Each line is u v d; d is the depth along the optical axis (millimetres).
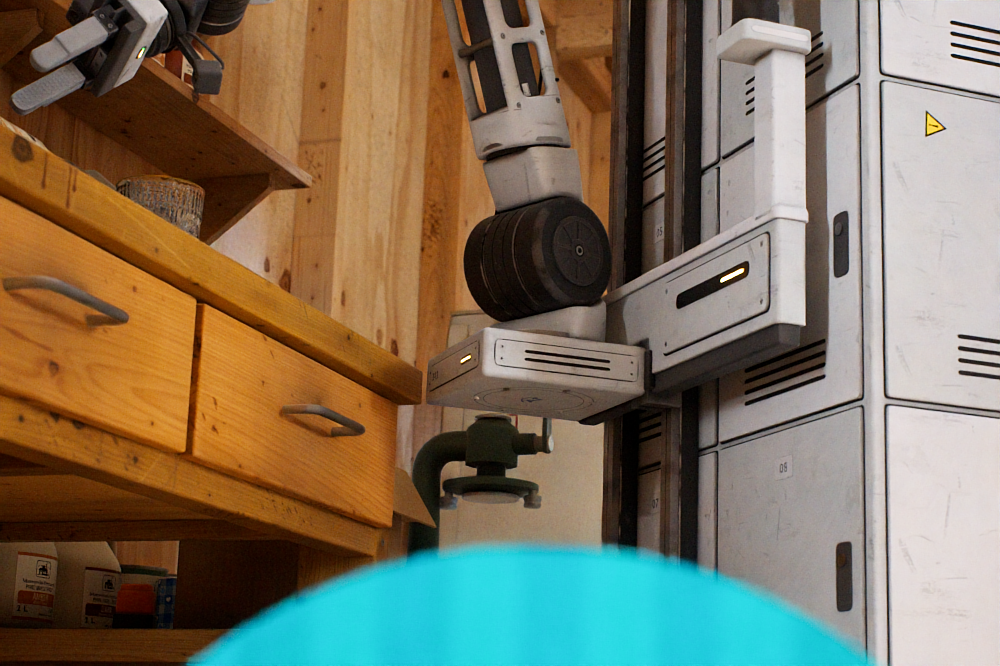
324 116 3480
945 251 1668
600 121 5359
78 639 2090
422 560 475
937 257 1664
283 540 2187
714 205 1925
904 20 1705
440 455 2543
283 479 1712
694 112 1974
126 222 1444
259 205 3317
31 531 2072
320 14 3536
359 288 3724
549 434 2515
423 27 4129
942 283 1660
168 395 1518
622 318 1958
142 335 1483
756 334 1691
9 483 1805
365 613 471
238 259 3230
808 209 1744
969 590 1603
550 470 3259
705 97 1975
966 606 1599
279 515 1741
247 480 1674
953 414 1635
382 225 3853
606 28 4724
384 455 1941
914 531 1595
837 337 1668
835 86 1725
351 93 3509
